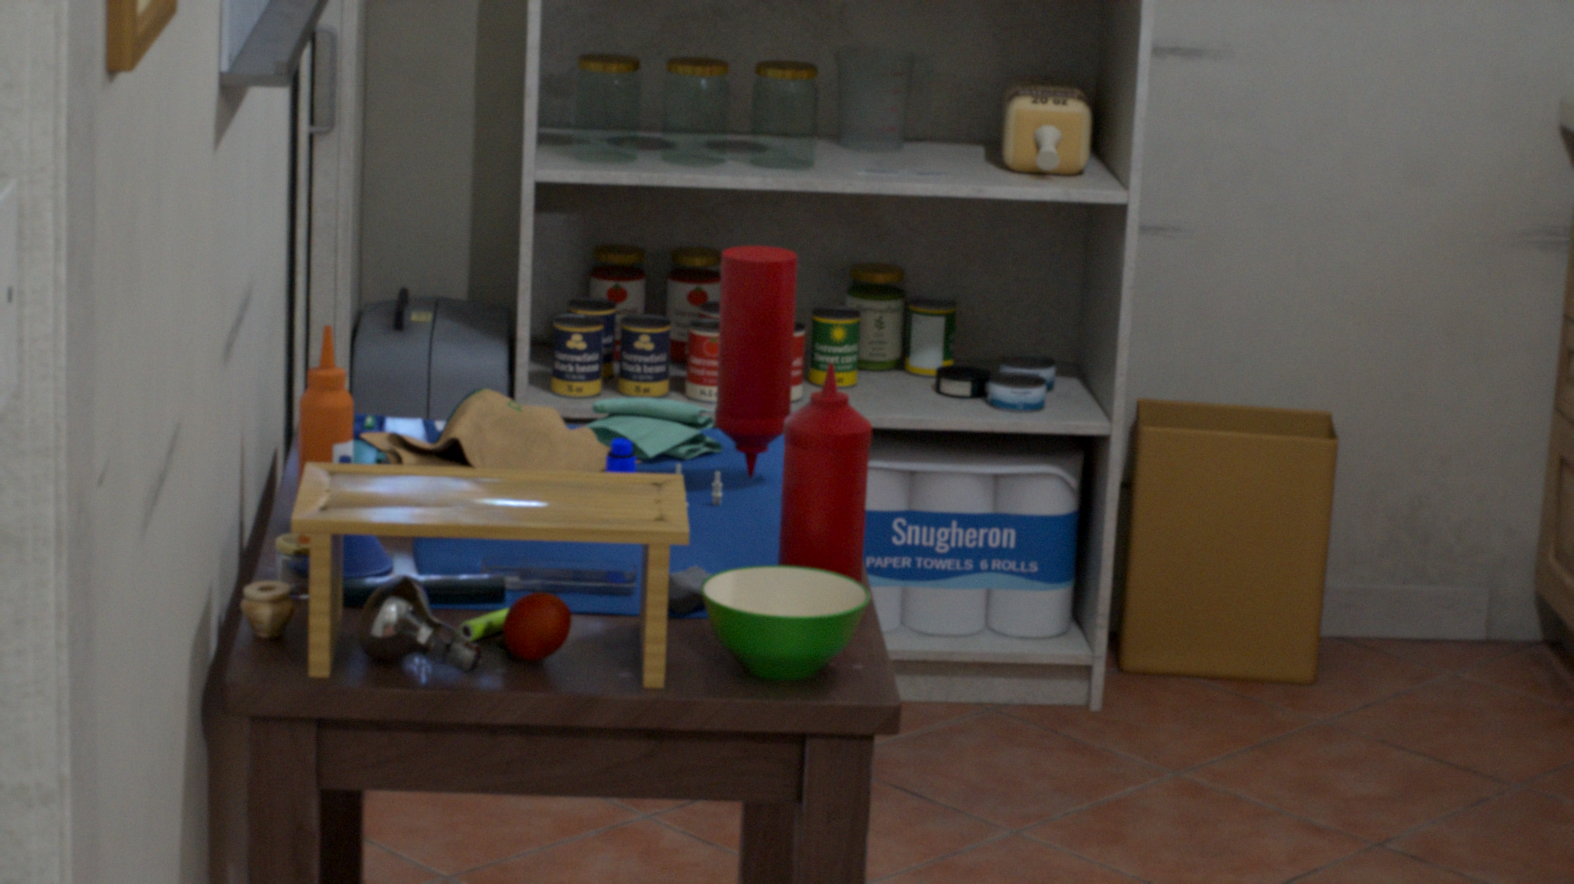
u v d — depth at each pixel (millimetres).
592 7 5420
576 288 5533
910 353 5472
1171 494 5466
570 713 3041
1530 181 5602
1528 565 5770
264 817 3070
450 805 4846
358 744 3079
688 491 3663
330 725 3073
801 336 5256
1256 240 5600
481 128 5478
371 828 4746
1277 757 5199
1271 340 5644
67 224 1831
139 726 2596
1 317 1754
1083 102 5243
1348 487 5716
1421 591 5757
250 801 3065
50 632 1871
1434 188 5596
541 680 3068
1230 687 5500
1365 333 5651
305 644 3126
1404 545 5748
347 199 4834
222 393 3199
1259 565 5483
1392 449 5704
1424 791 5085
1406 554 5752
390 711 3031
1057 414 5289
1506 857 4842
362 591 3233
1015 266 5567
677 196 5505
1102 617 5324
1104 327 5347
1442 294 5642
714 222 5519
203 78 2917
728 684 3084
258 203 3522
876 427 5231
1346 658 5666
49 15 1786
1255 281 5617
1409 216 5605
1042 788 5029
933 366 5461
